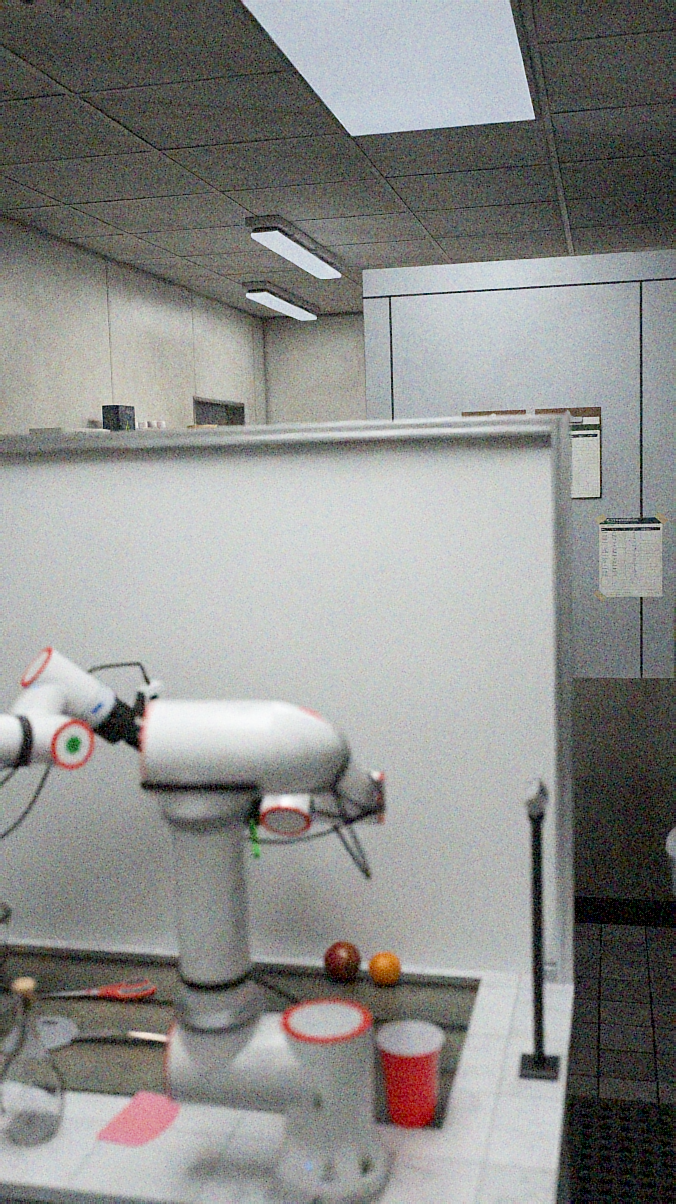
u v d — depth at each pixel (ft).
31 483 7.400
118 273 19.423
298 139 12.442
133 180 14.031
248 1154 5.279
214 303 24.152
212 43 9.555
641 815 13.972
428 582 6.892
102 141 12.315
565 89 11.039
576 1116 10.031
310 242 17.883
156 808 7.467
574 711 14.001
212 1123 5.537
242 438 6.946
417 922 7.156
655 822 13.946
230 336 25.166
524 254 20.014
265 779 4.613
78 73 10.178
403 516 6.879
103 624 7.401
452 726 6.961
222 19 9.048
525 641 6.802
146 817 7.491
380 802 5.830
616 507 13.621
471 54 9.837
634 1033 11.522
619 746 13.933
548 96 11.240
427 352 13.887
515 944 7.030
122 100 10.968
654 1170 9.243
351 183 14.530
